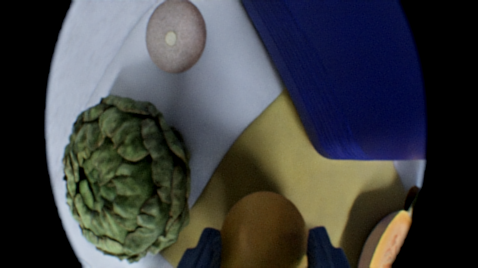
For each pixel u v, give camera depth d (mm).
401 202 201
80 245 169
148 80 208
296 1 113
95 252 171
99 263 169
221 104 208
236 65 216
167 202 126
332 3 83
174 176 131
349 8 73
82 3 125
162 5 148
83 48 157
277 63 189
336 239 191
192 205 191
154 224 111
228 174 196
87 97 200
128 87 206
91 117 108
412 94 54
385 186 203
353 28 77
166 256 178
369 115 89
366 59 77
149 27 149
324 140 156
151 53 159
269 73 217
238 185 195
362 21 69
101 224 96
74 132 101
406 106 60
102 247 96
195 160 198
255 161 200
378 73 72
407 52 50
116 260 173
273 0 140
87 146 101
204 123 204
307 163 203
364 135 99
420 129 54
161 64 164
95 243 98
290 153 203
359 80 88
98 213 97
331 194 199
